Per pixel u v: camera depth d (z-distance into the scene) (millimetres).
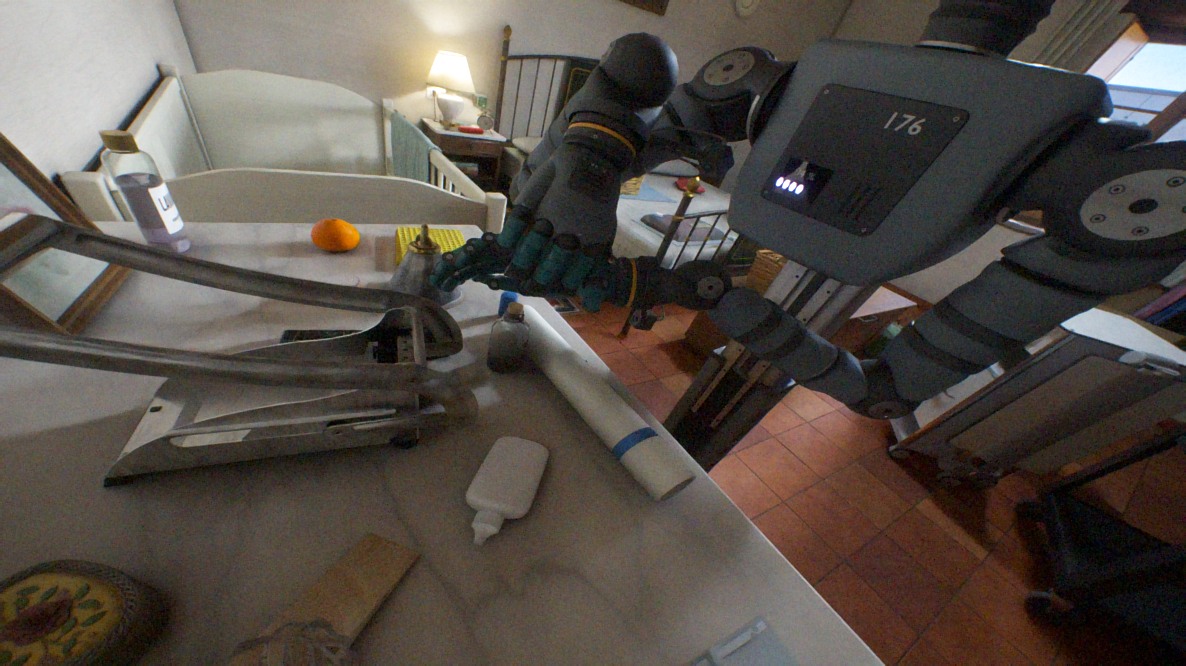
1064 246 306
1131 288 297
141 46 1211
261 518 281
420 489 323
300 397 347
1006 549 1512
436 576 274
